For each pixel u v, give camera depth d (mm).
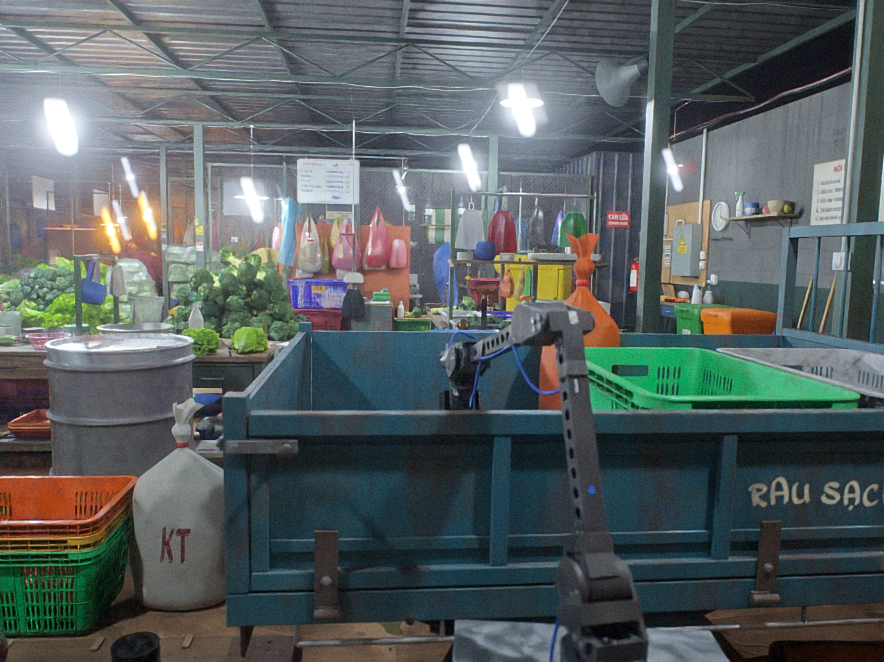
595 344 2012
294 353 1965
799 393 1524
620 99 4076
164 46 6395
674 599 1247
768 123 5836
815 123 5208
